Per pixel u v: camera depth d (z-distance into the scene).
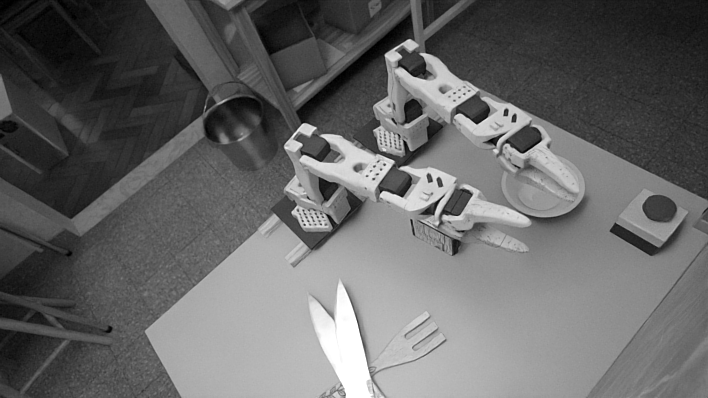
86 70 2.786
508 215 0.398
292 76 1.811
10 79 2.965
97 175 2.211
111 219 2.020
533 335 0.628
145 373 1.565
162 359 0.751
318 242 0.770
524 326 0.638
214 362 0.725
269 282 0.780
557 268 0.670
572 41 1.914
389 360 0.651
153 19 2.928
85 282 1.857
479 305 0.669
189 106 2.329
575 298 0.641
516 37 2.010
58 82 2.753
